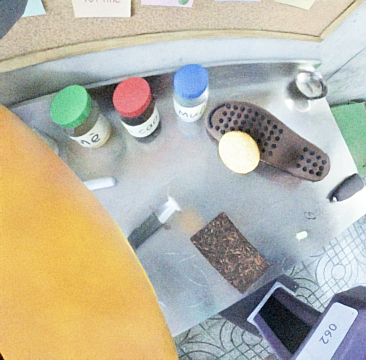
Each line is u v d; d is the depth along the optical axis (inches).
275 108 17.87
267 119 13.80
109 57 4.53
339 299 8.69
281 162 14.11
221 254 9.68
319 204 17.86
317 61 21.37
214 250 9.45
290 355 12.80
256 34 11.81
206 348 16.93
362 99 51.59
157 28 5.74
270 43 14.60
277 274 12.47
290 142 14.46
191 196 10.17
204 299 7.70
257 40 13.28
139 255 5.78
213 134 12.13
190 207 9.85
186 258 8.21
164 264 6.86
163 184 8.79
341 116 36.85
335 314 7.68
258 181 14.53
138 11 4.00
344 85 35.03
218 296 8.52
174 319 5.44
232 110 12.71
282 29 13.04
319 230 16.81
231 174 13.05
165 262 6.97
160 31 6.07
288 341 15.03
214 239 9.76
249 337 24.44
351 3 13.20
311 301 39.13
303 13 12.29
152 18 4.98
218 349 18.41
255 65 15.76
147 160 8.23
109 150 5.98
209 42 10.17
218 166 12.45
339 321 7.11
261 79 17.58
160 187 8.56
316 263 45.26
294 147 14.57
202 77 9.60
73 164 3.57
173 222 8.52
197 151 11.47
